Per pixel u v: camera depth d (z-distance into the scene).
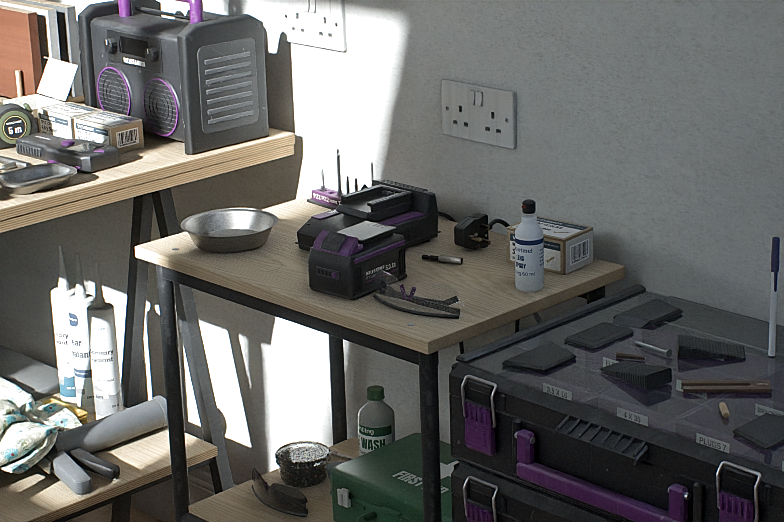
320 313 2.408
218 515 2.768
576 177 2.587
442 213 2.749
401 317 2.356
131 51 2.928
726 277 2.437
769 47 2.299
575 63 2.537
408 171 2.836
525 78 2.611
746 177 2.374
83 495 2.989
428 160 2.797
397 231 2.601
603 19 2.482
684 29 2.388
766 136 2.335
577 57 2.531
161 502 3.547
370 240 2.445
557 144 2.598
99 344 3.230
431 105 2.763
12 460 3.027
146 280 3.251
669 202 2.476
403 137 2.825
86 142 2.841
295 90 2.984
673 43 2.406
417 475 2.677
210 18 3.099
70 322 3.281
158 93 2.895
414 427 2.974
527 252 2.418
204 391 3.175
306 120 2.983
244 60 2.887
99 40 2.995
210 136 2.874
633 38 2.452
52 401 3.324
